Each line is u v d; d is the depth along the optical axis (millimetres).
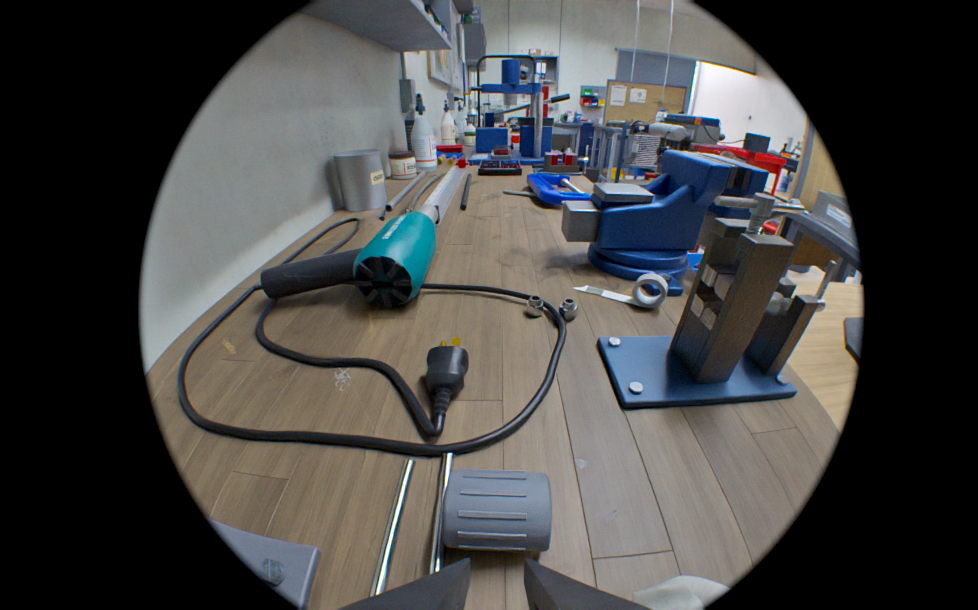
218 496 166
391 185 891
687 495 177
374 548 154
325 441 204
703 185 343
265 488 176
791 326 220
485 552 155
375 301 349
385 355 285
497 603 134
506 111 1326
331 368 270
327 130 637
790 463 186
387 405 237
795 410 224
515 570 147
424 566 148
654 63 5080
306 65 529
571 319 330
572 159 992
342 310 347
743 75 5361
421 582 81
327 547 152
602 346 285
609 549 154
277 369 266
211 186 352
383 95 951
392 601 66
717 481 182
